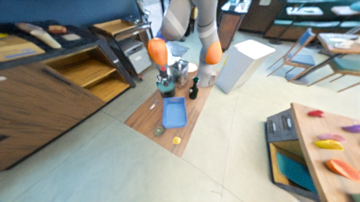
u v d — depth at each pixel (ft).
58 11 4.167
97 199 3.444
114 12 5.493
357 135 3.456
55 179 3.736
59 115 3.963
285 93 6.892
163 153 4.198
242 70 4.885
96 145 4.314
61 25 4.298
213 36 2.127
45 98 3.529
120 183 3.639
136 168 3.877
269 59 9.580
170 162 4.023
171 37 1.822
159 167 3.914
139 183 3.642
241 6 8.324
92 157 4.070
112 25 5.251
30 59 3.030
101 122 4.908
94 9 4.867
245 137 4.852
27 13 3.776
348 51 5.362
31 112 3.459
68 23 4.409
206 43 2.214
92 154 4.127
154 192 3.525
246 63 4.587
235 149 4.485
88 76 4.507
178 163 4.017
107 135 4.557
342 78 8.011
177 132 2.432
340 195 2.562
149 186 3.603
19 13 3.693
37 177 3.783
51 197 3.511
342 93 7.078
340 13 8.835
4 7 3.534
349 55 9.964
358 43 5.762
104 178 3.716
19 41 2.996
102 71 4.777
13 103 3.173
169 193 3.524
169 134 2.391
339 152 3.103
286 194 3.805
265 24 12.505
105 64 5.111
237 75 5.239
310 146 3.122
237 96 6.517
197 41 11.462
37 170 3.885
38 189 3.623
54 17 4.139
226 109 5.803
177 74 2.915
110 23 5.202
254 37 12.675
